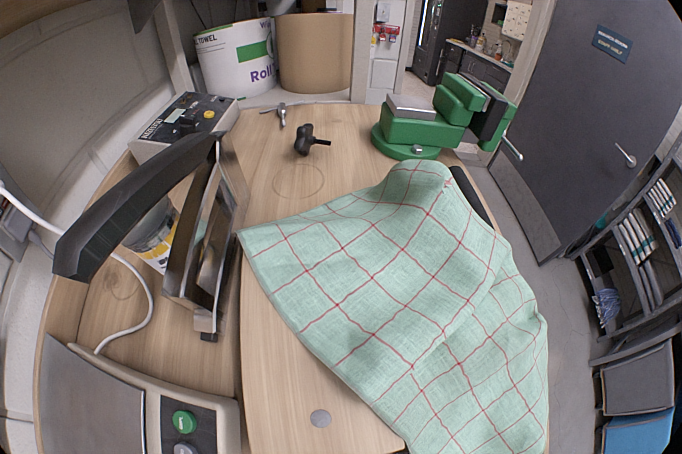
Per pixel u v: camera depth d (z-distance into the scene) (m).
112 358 0.134
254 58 0.410
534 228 1.209
